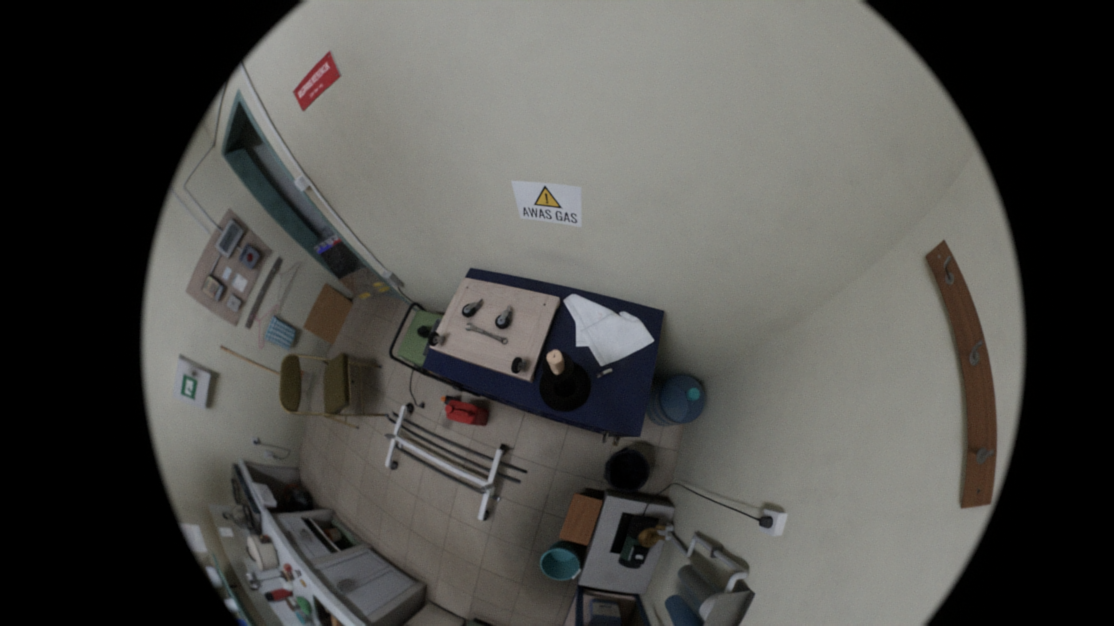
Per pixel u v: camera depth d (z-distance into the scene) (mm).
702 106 256
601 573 1042
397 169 493
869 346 335
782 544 397
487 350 778
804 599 210
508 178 511
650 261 669
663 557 1033
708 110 258
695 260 607
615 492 1350
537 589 1117
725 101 231
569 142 396
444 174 513
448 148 432
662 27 146
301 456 1296
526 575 1158
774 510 484
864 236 286
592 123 347
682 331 978
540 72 258
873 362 316
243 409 677
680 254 606
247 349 748
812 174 262
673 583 799
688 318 876
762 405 773
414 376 1646
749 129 257
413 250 919
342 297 1762
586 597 1016
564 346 825
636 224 561
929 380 144
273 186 612
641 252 647
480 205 614
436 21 124
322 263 1389
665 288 761
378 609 551
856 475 277
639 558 920
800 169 269
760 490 608
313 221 1178
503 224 676
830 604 136
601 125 347
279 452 1040
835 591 151
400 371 1658
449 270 1023
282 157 307
